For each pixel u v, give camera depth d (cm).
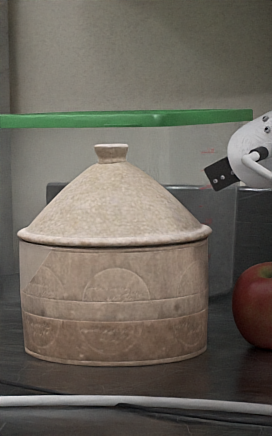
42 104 157.9
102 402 83.0
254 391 86.4
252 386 87.9
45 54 157.4
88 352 95.6
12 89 160.3
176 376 91.6
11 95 160.4
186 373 92.5
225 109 130.8
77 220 97.2
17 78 159.9
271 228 137.0
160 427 77.7
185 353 97.1
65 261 96.0
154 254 95.2
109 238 95.1
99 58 153.1
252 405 80.0
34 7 158.1
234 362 95.8
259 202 137.7
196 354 98.2
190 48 146.3
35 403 83.4
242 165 91.6
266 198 137.3
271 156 89.8
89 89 154.0
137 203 97.6
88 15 153.8
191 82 146.4
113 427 78.0
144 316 95.1
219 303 122.7
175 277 96.1
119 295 94.8
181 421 79.0
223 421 78.4
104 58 152.7
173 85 147.7
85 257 95.3
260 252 137.8
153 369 94.1
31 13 158.4
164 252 95.5
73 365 96.1
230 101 143.8
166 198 99.6
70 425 78.7
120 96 151.7
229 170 93.7
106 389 88.1
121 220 96.2
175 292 96.1
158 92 148.8
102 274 94.9
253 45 142.0
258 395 85.3
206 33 145.2
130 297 94.9
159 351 95.7
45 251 97.2
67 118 117.4
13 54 160.1
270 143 90.1
